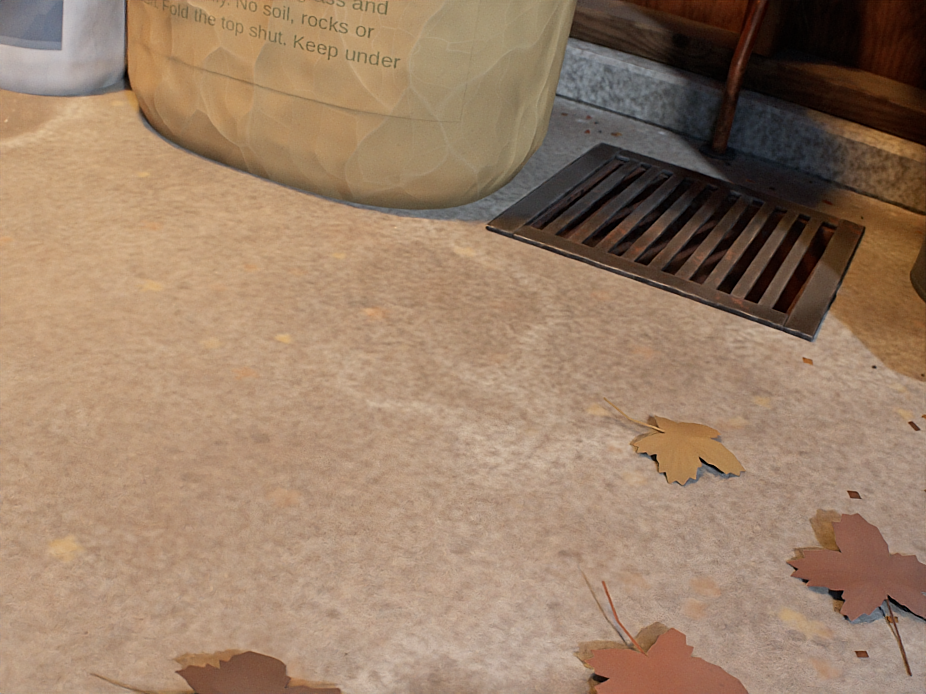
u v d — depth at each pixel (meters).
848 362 0.843
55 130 1.024
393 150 0.922
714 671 0.542
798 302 0.909
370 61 0.887
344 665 0.521
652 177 1.103
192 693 0.492
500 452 0.685
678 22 1.287
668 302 0.886
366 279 0.850
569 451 0.695
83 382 0.686
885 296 0.957
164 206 0.913
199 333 0.753
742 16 1.282
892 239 1.074
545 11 0.917
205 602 0.543
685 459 0.691
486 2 0.869
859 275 0.987
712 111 1.212
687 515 0.655
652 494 0.668
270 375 0.722
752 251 1.115
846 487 0.700
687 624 0.575
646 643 0.559
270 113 0.939
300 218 0.926
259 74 0.927
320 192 0.968
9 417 0.645
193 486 0.617
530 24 0.908
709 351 0.827
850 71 1.222
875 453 0.739
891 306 0.941
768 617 0.587
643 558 0.617
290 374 0.726
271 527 0.598
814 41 1.253
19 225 0.852
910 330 0.907
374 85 0.896
